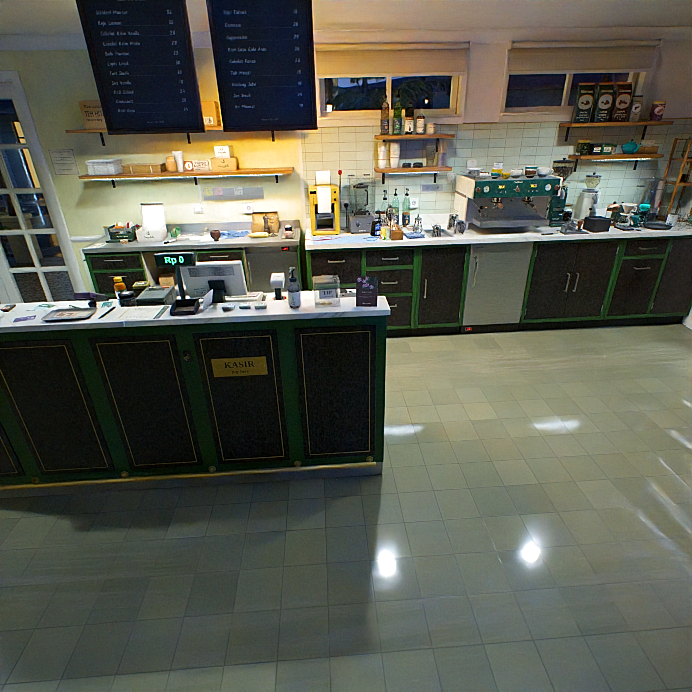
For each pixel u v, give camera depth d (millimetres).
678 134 4014
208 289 2237
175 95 1845
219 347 2082
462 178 3859
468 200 3811
